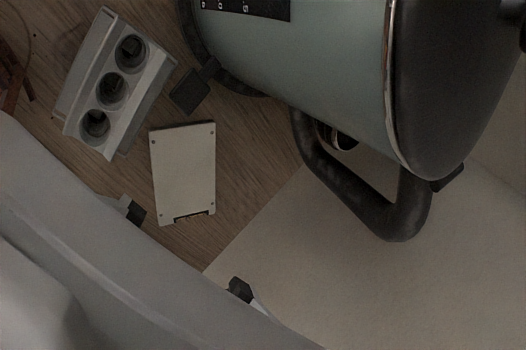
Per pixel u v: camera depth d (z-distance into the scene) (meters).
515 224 0.403
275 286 0.665
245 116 0.311
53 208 0.060
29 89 0.188
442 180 0.124
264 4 0.125
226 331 0.078
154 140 0.268
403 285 0.497
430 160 0.103
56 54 0.195
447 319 0.412
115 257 0.067
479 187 0.478
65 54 0.199
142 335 0.055
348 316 0.533
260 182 0.362
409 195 0.150
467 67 0.083
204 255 0.376
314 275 0.623
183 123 0.280
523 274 0.365
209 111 0.289
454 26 0.072
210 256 0.381
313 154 0.257
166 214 0.311
